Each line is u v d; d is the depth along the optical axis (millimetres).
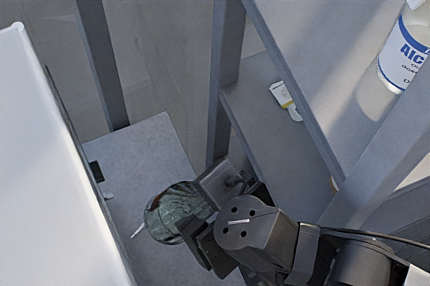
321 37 848
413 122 579
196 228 850
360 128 814
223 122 1405
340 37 848
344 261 747
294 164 1199
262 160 1200
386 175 679
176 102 2197
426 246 805
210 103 1362
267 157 1202
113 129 1337
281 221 732
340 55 841
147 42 2256
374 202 788
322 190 1187
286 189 1186
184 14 2288
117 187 1283
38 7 2283
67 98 2192
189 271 1241
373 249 741
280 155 1203
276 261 738
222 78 1207
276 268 765
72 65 2226
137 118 2178
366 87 830
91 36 1005
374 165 696
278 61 865
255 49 2257
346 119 817
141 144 1309
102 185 1284
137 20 2278
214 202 804
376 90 829
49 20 2270
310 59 839
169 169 1296
